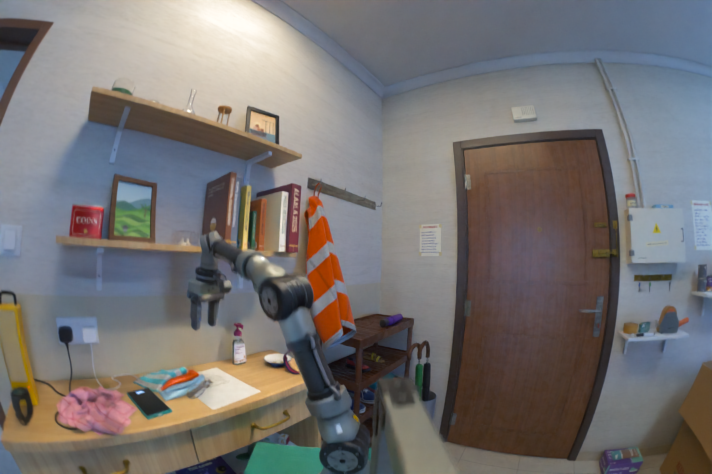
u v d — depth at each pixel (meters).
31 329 0.367
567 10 0.705
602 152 1.012
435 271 1.665
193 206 0.858
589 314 1.058
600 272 1.038
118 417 0.387
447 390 1.524
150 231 0.648
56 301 0.455
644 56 0.631
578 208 1.135
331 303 1.125
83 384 0.457
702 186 0.522
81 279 0.532
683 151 0.606
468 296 1.524
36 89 0.310
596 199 1.063
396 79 1.786
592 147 1.059
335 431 0.377
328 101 1.451
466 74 1.532
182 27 0.699
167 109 0.582
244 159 1.017
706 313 0.478
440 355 1.593
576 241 1.141
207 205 0.865
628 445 0.668
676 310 0.613
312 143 1.351
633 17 0.433
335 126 1.505
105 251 0.603
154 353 0.713
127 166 0.649
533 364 1.229
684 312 0.617
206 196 0.879
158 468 0.398
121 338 0.625
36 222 0.404
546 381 1.160
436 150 1.694
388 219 1.897
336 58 1.492
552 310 1.203
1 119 0.222
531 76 1.259
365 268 1.745
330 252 1.226
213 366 0.846
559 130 1.178
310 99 1.329
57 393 0.350
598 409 0.903
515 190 1.375
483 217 1.495
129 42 0.545
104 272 0.598
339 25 1.243
